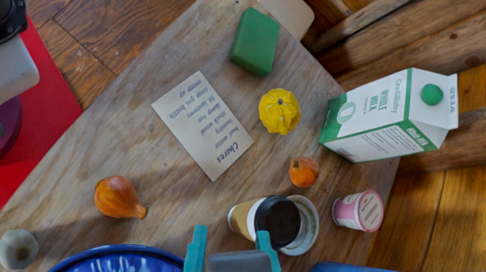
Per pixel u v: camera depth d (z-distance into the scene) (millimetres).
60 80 492
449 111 380
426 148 432
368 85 496
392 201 797
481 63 814
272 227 346
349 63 1580
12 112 406
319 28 1740
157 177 401
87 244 340
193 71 458
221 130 459
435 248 592
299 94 551
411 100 401
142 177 391
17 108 411
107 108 386
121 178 344
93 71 1144
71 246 330
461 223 577
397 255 663
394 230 723
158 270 295
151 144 406
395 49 1353
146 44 1276
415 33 1228
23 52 311
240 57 476
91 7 1183
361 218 472
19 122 427
